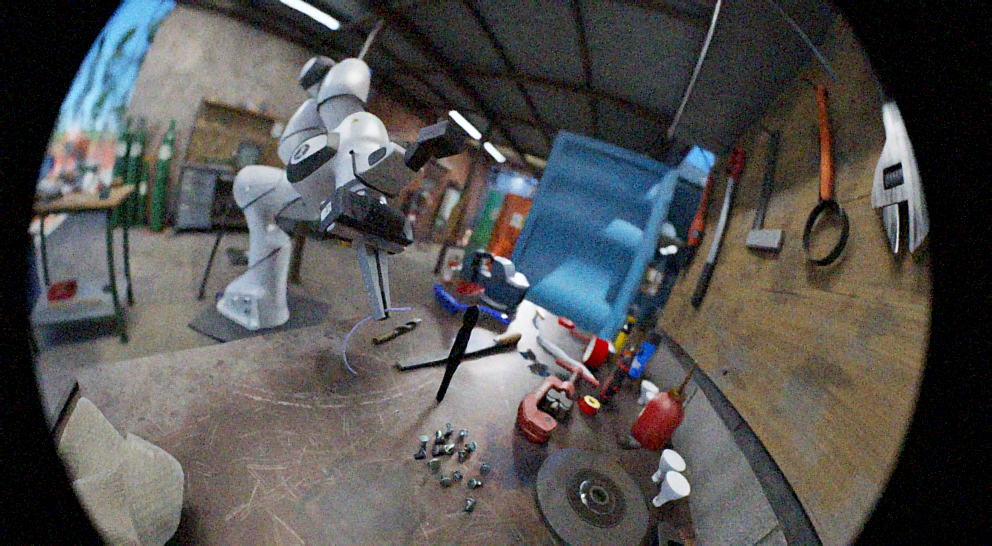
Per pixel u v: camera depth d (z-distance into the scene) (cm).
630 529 17.7
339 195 24.9
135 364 9.5
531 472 26.1
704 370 38.9
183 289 110.9
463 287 375.7
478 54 220.0
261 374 22.9
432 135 25.3
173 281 108.0
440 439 26.6
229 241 217.6
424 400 32.9
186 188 150.9
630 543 15.6
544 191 222.3
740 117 37.8
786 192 22.1
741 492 13.7
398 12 144.5
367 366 34.6
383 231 30.2
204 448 10.7
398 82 371.7
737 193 44.2
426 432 27.5
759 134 31.2
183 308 98.3
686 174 169.3
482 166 799.1
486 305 83.4
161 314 79.2
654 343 54.1
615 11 89.1
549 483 24.1
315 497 14.1
